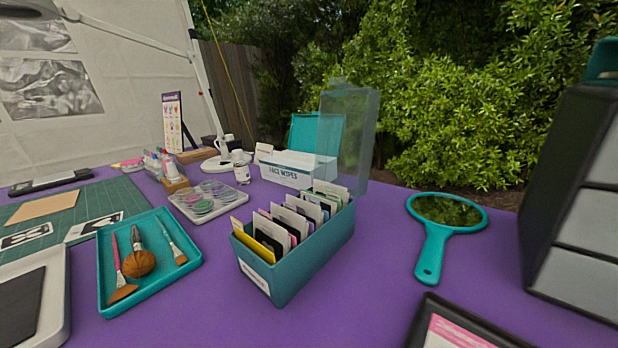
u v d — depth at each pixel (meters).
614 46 0.217
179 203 0.455
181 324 0.207
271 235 0.227
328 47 2.579
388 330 0.188
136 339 0.197
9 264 0.288
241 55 3.071
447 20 1.883
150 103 1.038
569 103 0.220
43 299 0.246
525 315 0.191
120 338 0.199
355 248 0.288
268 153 0.635
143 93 1.010
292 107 3.706
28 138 0.783
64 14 0.365
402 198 0.405
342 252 0.282
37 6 0.319
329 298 0.221
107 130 0.941
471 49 1.853
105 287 0.253
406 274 0.242
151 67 1.014
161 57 1.035
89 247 0.336
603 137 0.144
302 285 0.233
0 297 0.248
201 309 0.221
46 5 0.326
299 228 0.239
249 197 0.460
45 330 0.210
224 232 0.346
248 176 0.527
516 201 1.625
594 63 0.229
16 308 0.232
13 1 0.300
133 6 0.925
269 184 0.520
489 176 1.621
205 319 0.210
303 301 0.220
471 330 0.181
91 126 0.901
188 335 0.197
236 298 0.230
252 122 3.437
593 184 0.154
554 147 0.231
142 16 0.953
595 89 0.167
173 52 0.520
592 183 0.154
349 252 0.282
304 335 0.189
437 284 0.227
